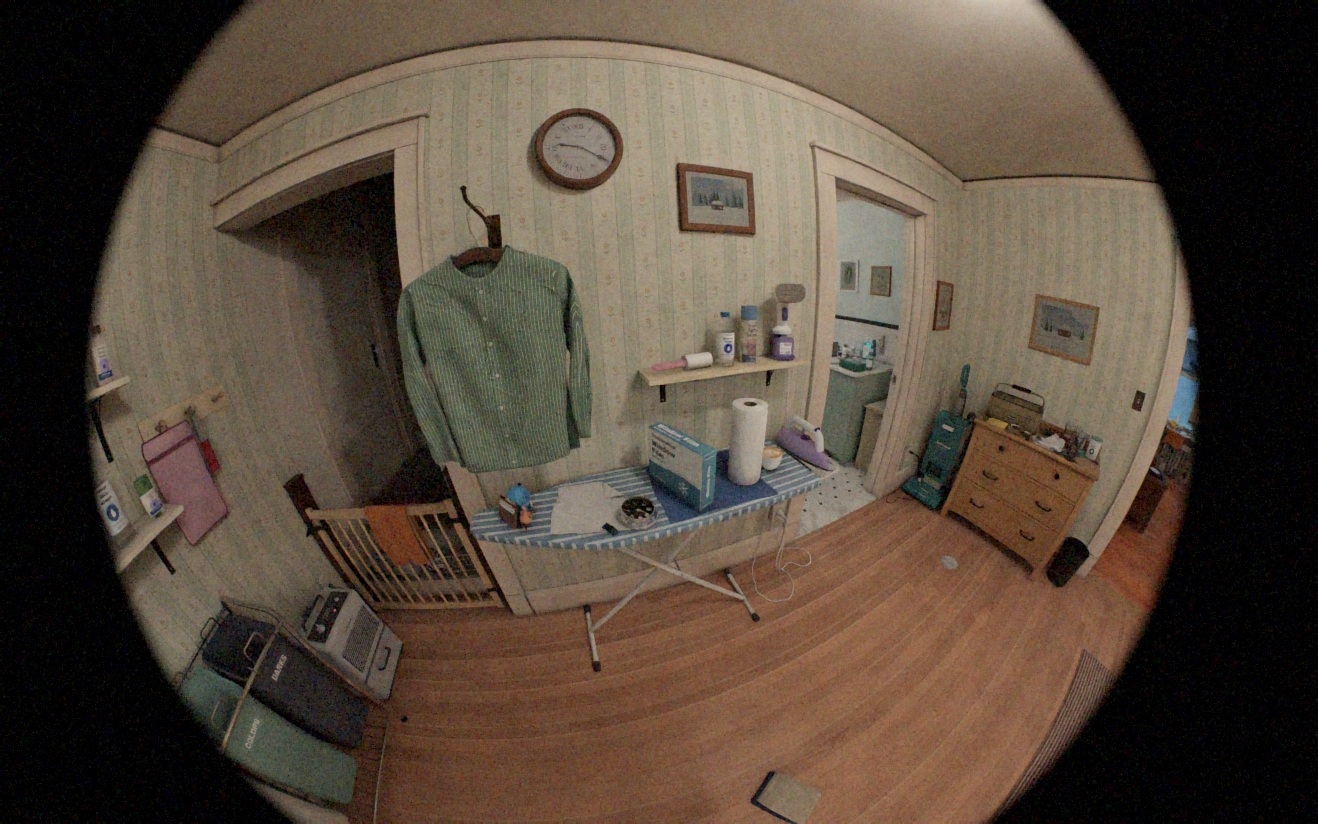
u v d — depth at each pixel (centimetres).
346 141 54.2
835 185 111.5
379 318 180.5
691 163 89.7
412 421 220.7
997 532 110.3
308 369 106.3
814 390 132.6
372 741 49.8
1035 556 80.6
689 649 113.1
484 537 81.1
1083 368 72.3
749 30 58.1
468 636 114.4
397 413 200.5
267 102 30.6
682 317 106.7
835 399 238.0
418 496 165.6
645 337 105.5
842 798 37.2
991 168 92.4
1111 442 52.7
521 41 59.5
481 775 53.0
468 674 94.9
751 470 96.6
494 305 67.0
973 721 38.6
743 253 105.0
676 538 140.6
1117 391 49.5
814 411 136.8
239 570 44.3
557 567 128.0
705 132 86.8
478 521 86.1
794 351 124.6
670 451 94.2
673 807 47.9
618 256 94.5
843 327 282.0
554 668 104.3
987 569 102.9
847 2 35.4
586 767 63.0
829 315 122.1
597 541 79.6
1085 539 60.2
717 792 51.7
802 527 179.0
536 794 50.2
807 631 111.4
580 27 57.8
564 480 114.5
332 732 32.7
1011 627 64.7
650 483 104.8
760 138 91.6
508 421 76.6
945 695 56.4
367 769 34.0
